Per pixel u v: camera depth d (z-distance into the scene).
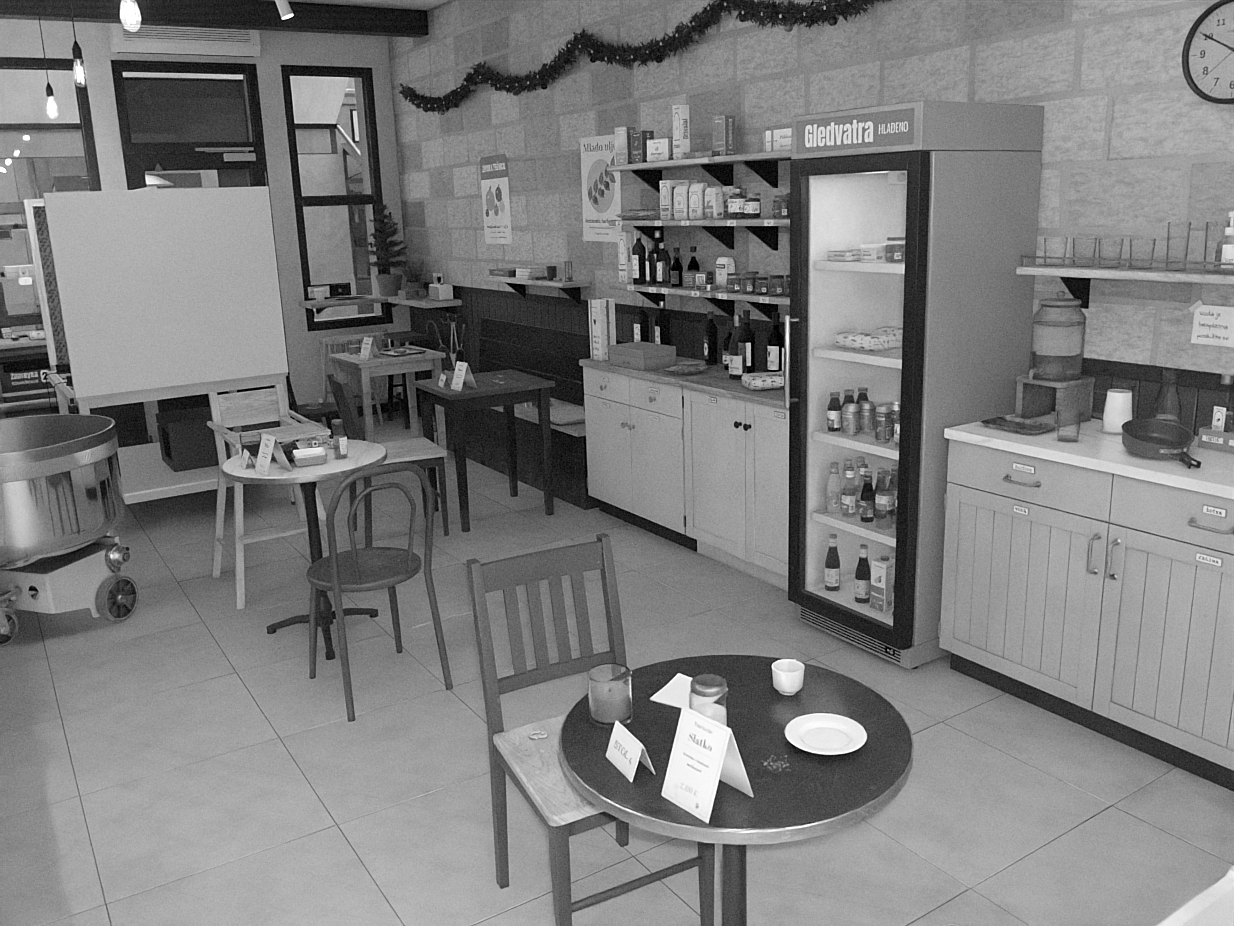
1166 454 2.924
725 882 1.896
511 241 6.912
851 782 1.645
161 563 5.107
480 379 5.651
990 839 2.698
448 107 7.194
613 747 1.737
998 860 2.611
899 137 3.237
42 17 6.205
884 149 3.298
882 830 2.758
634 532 5.345
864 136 3.358
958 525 3.469
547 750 2.348
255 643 4.111
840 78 4.229
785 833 1.535
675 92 5.170
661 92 5.264
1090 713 3.218
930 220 3.264
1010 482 3.212
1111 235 3.348
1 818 2.939
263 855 2.737
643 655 3.888
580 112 5.945
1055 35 3.396
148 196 5.307
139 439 7.295
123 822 2.904
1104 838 2.681
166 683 3.778
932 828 2.757
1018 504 3.247
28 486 3.842
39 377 6.910
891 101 4.026
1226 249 2.877
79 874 2.672
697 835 1.546
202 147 7.556
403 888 2.588
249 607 4.494
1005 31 3.550
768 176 4.603
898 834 2.737
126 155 7.295
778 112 4.569
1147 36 3.136
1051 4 3.389
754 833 1.531
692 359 5.366
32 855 2.758
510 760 2.315
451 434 7.228
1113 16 3.219
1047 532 3.179
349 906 2.524
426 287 8.269
